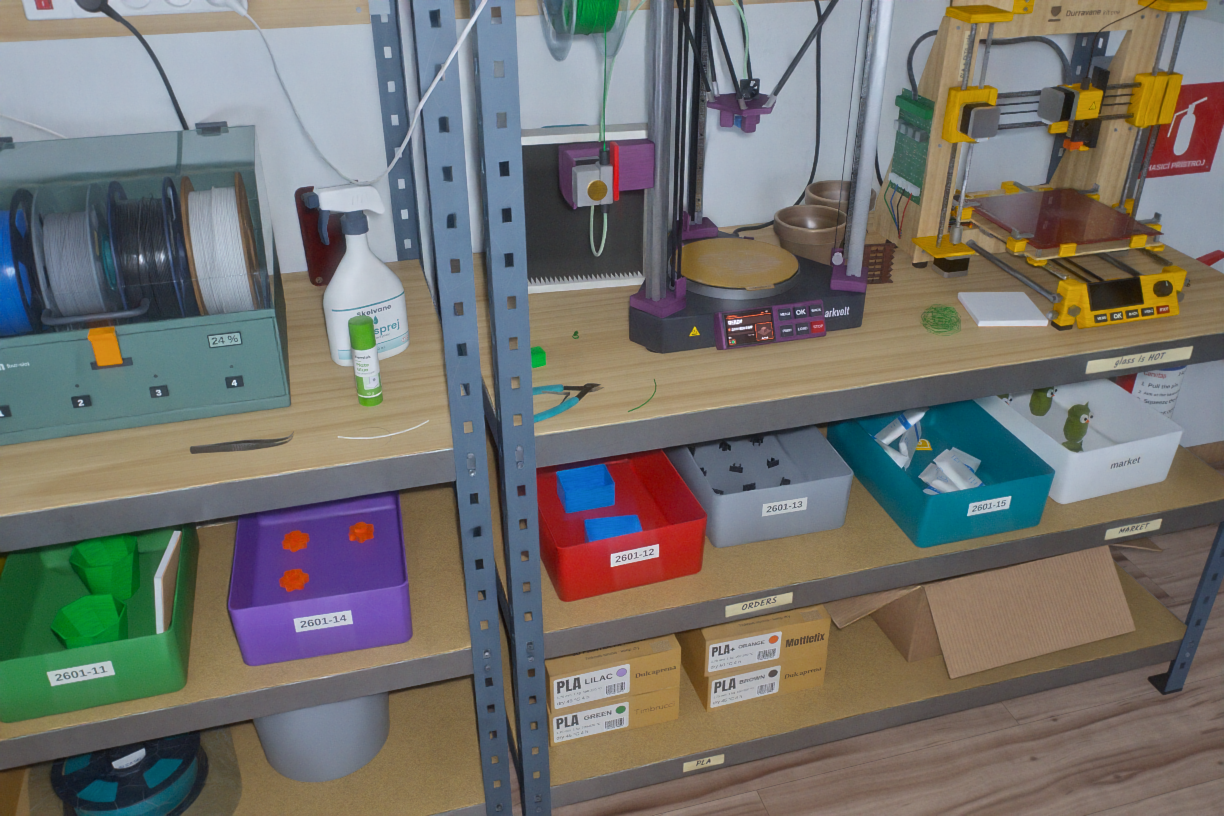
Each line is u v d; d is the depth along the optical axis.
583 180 1.217
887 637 1.844
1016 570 1.747
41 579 1.499
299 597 1.471
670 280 1.501
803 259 1.570
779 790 1.721
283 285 1.636
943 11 1.804
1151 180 2.107
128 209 1.299
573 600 1.467
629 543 1.445
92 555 1.476
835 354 1.441
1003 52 1.875
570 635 1.429
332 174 1.646
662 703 1.653
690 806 1.693
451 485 1.714
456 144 1.061
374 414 1.300
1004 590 1.732
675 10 1.674
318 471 1.199
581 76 1.682
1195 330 1.508
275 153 1.607
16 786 1.541
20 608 1.402
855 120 1.857
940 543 1.575
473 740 1.642
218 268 1.305
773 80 1.778
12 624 1.364
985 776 1.746
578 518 1.632
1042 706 1.880
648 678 1.620
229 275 1.311
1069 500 1.666
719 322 1.395
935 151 1.600
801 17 1.738
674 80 1.729
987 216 1.620
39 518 1.131
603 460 1.757
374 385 1.303
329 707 1.491
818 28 1.310
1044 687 1.793
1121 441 1.808
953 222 1.792
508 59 1.035
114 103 1.511
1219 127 2.086
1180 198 2.150
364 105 1.610
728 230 1.845
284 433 1.261
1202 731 1.831
